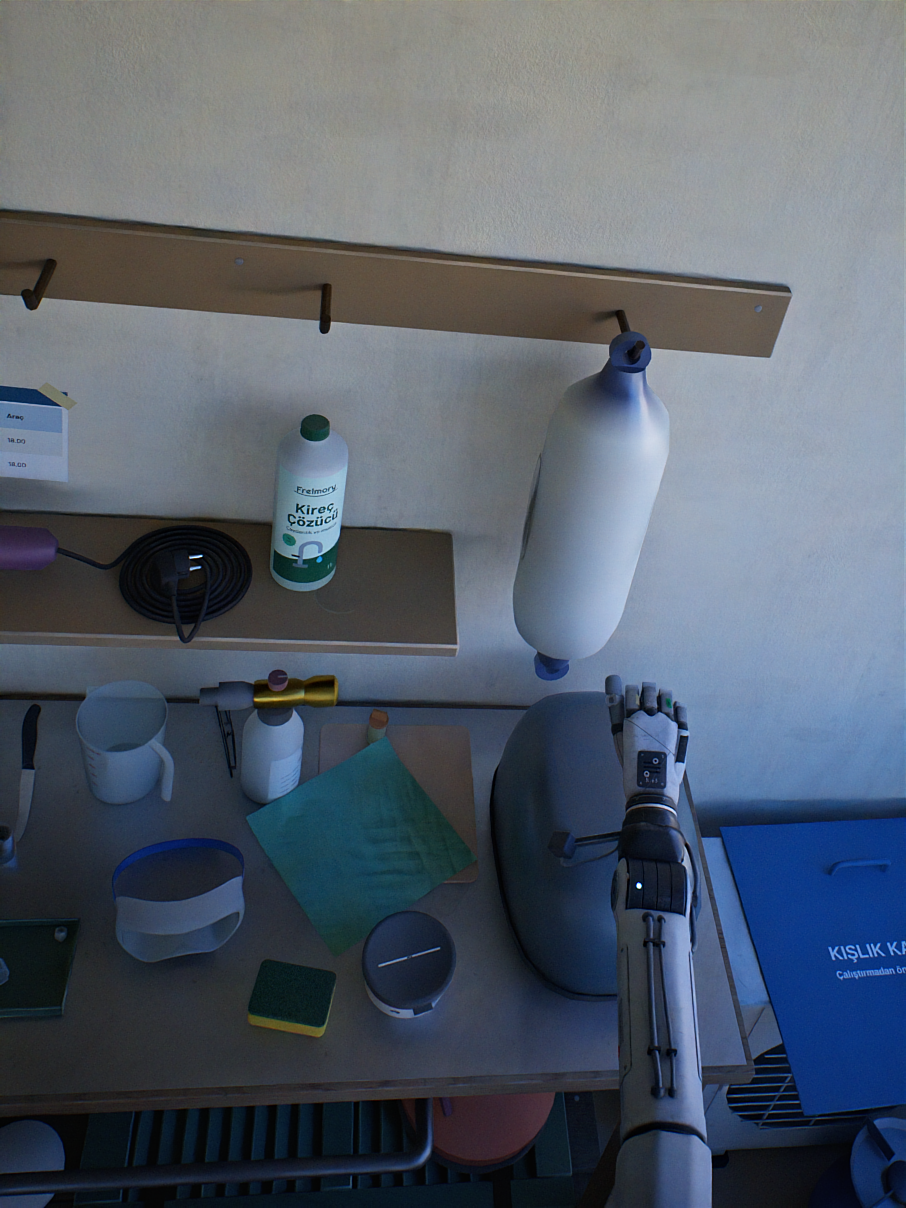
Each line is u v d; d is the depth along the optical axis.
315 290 1.384
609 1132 2.204
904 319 1.542
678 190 1.391
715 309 1.466
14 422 1.472
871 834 2.114
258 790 1.662
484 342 1.486
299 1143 1.940
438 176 1.344
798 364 1.565
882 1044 1.818
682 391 1.569
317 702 1.601
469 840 1.691
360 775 1.741
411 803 1.720
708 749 2.040
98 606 1.451
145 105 1.256
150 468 1.541
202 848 1.614
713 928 1.656
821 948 1.924
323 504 1.446
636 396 1.395
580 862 1.339
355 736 1.794
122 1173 1.356
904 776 2.157
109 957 1.480
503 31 1.254
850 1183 2.042
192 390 1.477
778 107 1.343
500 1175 1.953
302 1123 1.966
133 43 1.216
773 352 1.549
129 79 1.238
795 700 1.988
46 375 1.439
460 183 1.353
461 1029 1.487
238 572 1.534
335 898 1.590
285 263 1.358
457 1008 1.507
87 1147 1.882
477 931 1.591
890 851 2.093
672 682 1.922
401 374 1.500
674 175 1.379
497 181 1.357
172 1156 1.906
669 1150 1.061
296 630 1.477
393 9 1.227
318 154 1.312
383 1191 1.907
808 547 1.773
